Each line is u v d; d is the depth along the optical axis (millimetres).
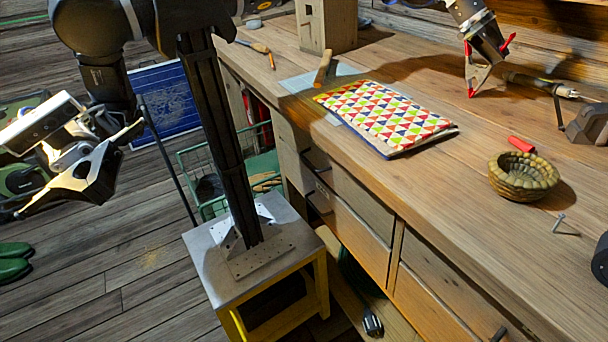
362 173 583
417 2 1061
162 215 1819
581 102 674
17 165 1774
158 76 2345
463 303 506
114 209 1900
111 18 501
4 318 1405
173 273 1505
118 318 1353
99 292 1462
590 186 486
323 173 818
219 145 749
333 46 1008
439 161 566
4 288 1528
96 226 1802
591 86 728
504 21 842
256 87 962
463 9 627
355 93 748
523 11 794
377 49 1040
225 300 859
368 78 863
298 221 1057
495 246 420
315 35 1001
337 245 1321
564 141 577
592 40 696
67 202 1993
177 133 2482
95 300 1431
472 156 569
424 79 832
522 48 827
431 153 586
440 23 1013
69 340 1298
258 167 1622
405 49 1016
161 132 2433
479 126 640
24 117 375
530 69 819
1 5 1910
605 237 358
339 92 760
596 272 362
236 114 1579
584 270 382
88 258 1625
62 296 1464
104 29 506
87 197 358
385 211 614
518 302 371
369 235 714
